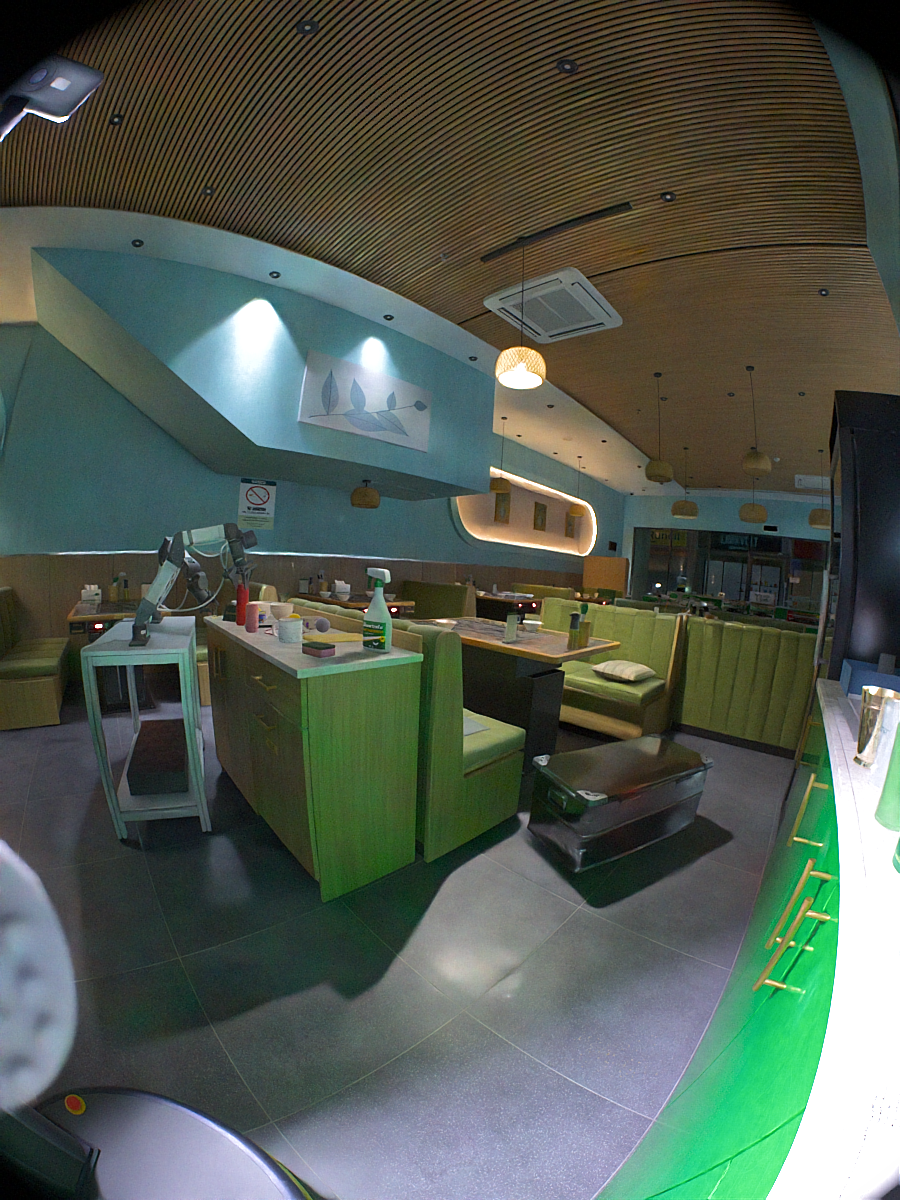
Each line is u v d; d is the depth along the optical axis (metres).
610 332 3.301
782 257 1.579
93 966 0.658
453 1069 0.663
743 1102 0.175
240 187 1.433
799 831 0.763
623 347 3.535
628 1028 0.756
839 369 2.567
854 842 0.297
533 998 0.899
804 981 0.259
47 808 1.254
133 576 3.297
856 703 0.771
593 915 1.241
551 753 2.611
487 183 1.628
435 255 2.434
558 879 1.451
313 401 3.080
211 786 1.856
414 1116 0.518
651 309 2.772
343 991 0.881
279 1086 0.534
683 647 3.025
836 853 0.380
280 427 2.959
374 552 5.459
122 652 1.227
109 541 3.078
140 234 1.495
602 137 1.113
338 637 1.544
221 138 0.968
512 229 2.081
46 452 2.418
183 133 0.816
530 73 0.742
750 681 2.660
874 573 0.980
